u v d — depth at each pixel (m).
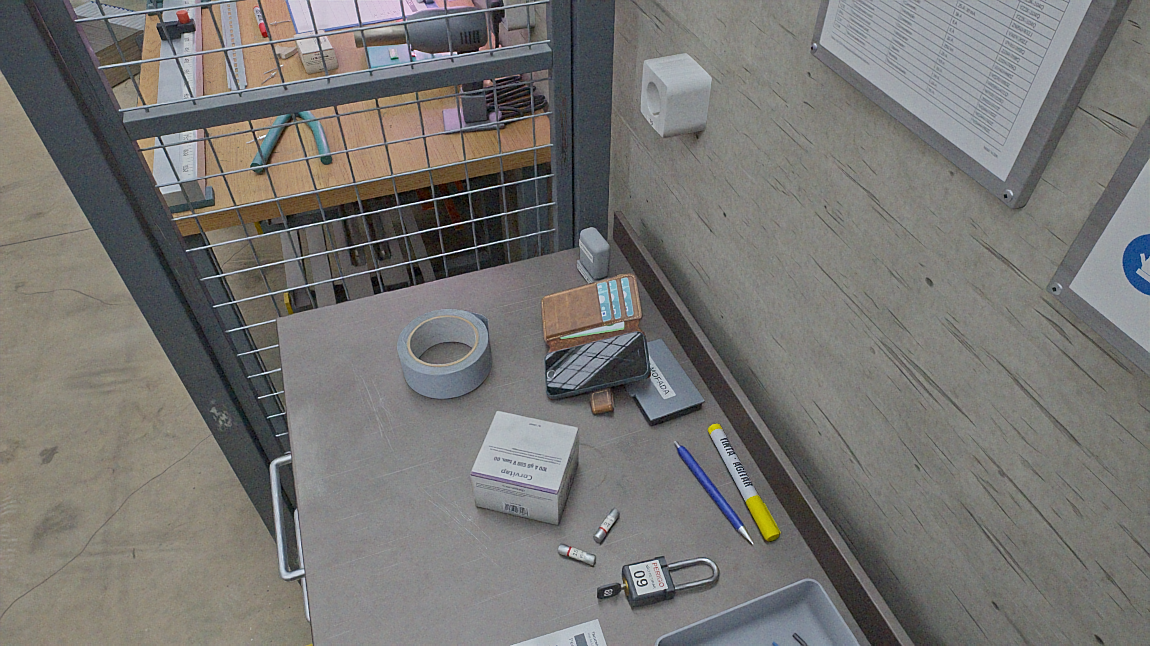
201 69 1.505
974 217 0.519
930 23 0.498
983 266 0.523
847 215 0.654
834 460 0.776
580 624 0.709
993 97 0.465
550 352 0.922
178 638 1.619
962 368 0.567
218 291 1.343
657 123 0.857
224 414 1.149
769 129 0.737
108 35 3.346
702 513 0.793
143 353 2.210
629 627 0.708
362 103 1.447
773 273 0.799
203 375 1.085
